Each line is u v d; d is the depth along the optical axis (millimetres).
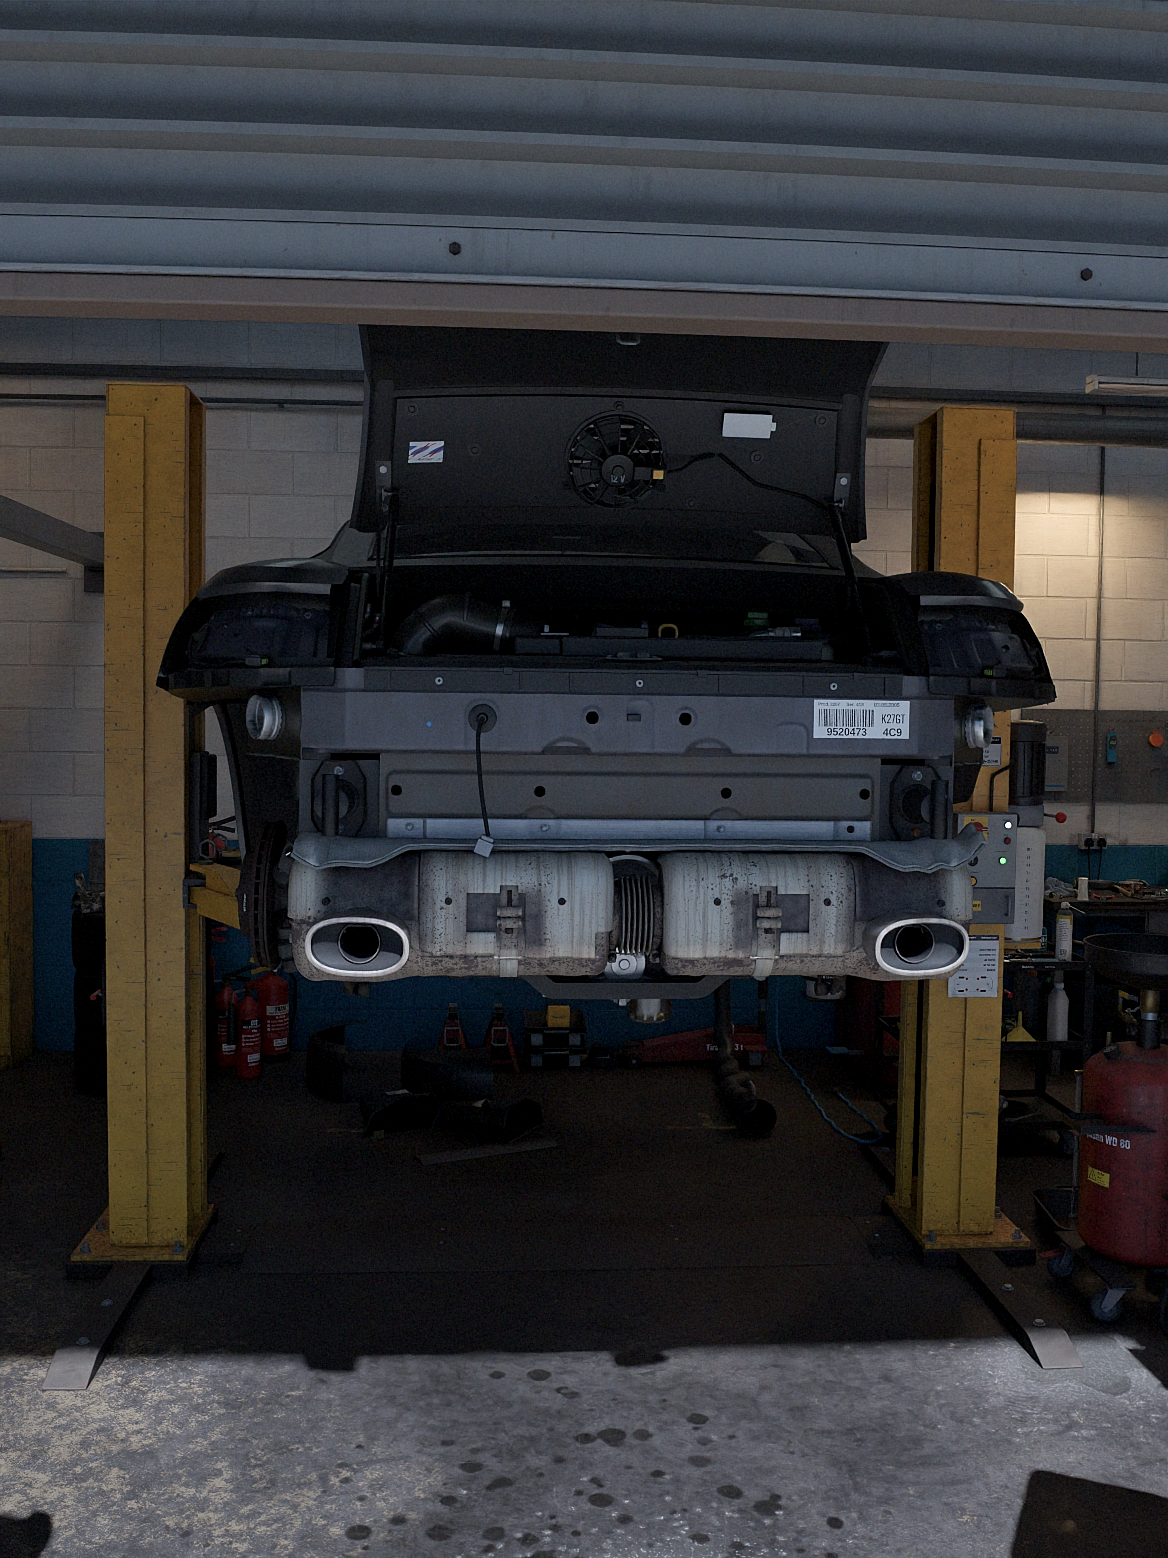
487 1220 4897
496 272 1298
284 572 2313
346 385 7101
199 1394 3623
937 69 1318
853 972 2232
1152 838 7537
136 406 4302
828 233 1319
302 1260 4482
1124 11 1331
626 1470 3293
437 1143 5769
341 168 1305
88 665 7083
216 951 7202
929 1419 3545
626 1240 4654
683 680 2200
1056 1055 6936
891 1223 4831
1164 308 1325
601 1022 7368
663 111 1324
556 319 1307
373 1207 5019
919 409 6853
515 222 1297
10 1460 3276
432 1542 2991
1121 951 4097
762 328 1328
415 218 1290
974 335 1338
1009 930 4678
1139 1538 3019
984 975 4576
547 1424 3504
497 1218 4930
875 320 1309
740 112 1330
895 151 1319
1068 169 1333
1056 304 1319
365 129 1283
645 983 2359
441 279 1275
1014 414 4505
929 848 2252
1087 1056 5601
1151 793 7502
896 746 2261
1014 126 1350
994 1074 4597
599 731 2195
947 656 2363
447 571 2662
